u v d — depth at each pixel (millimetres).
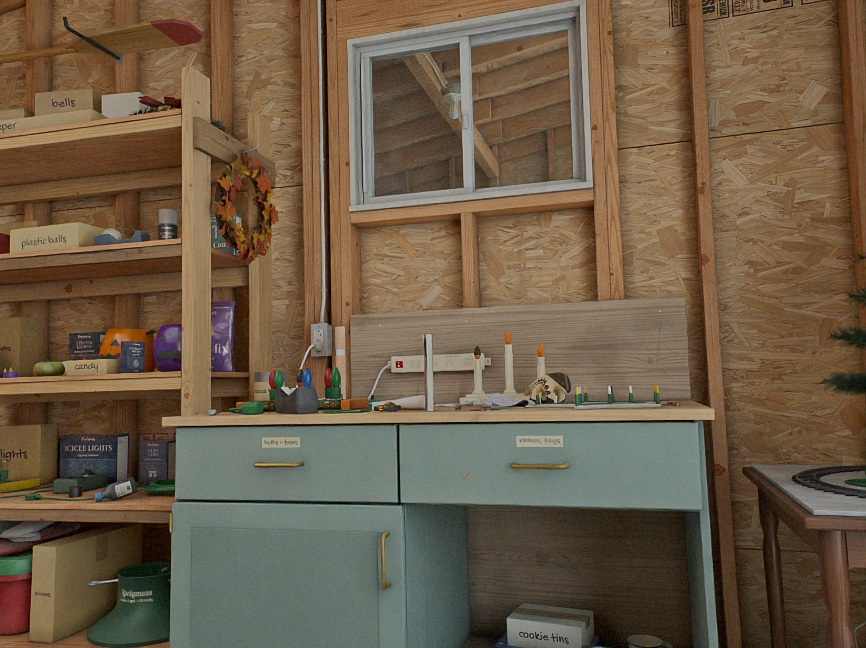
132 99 2421
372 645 1586
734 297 2118
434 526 1830
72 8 2878
